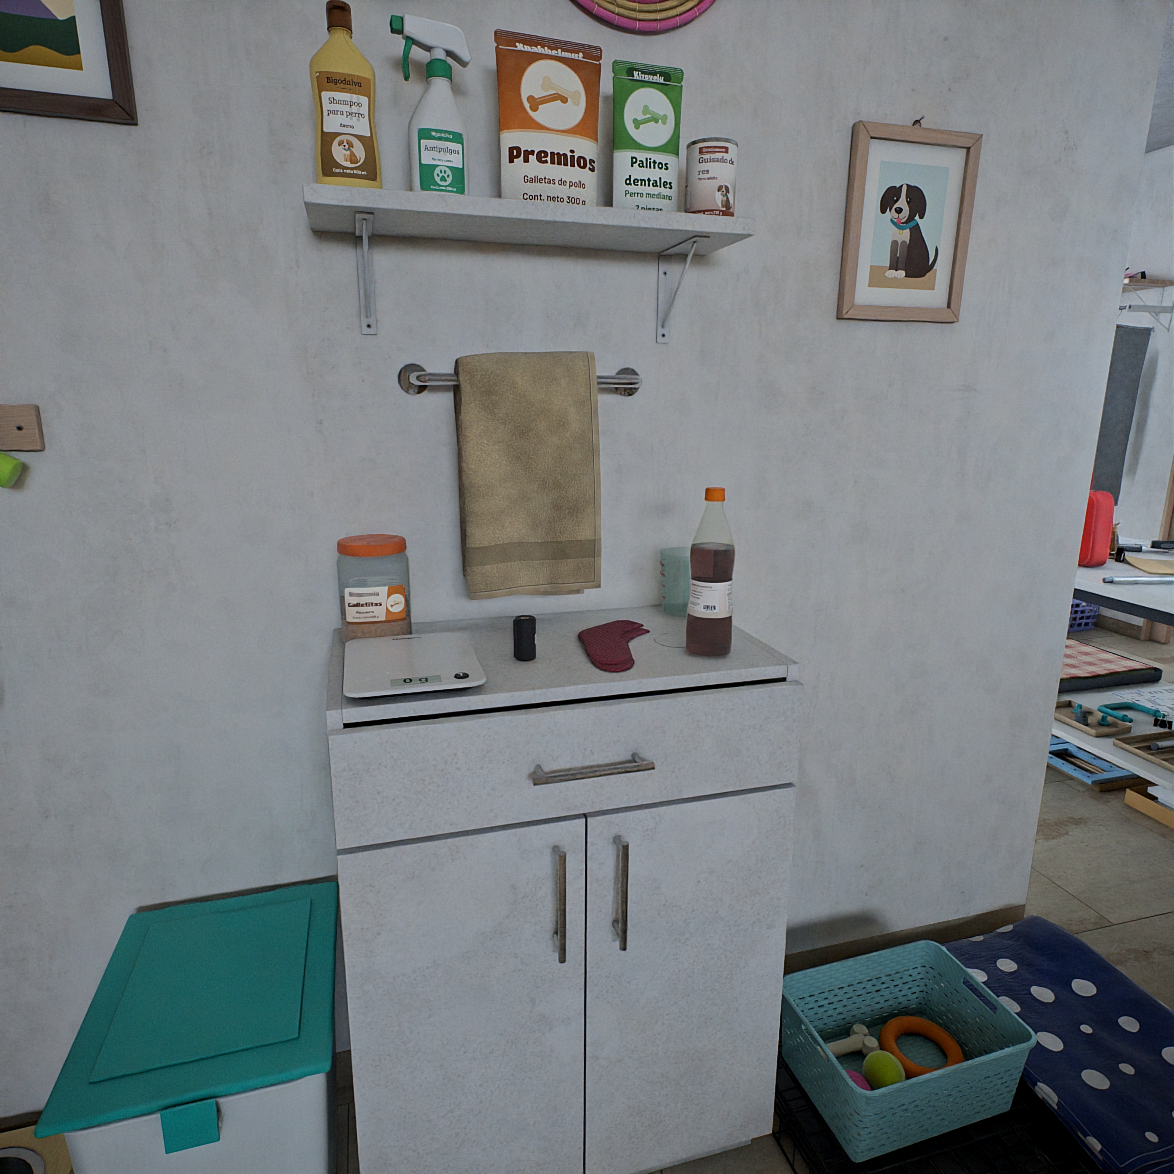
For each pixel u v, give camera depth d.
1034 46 1.326
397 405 1.165
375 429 1.164
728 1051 1.160
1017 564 1.570
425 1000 0.994
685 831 1.049
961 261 1.357
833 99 1.248
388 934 0.958
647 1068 1.123
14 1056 1.223
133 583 1.118
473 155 1.118
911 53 1.268
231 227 1.054
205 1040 0.945
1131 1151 1.167
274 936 1.125
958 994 1.365
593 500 1.176
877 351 1.372
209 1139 0.884
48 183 0.988
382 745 0.901
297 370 1.116
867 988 1.391
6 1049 1.217
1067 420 1.523
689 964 1.102
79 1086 0.888
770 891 1.114
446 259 1.139
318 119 0.960
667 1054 1.128
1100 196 1.429
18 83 0.951
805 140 1.250
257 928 1.142
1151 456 3.931
